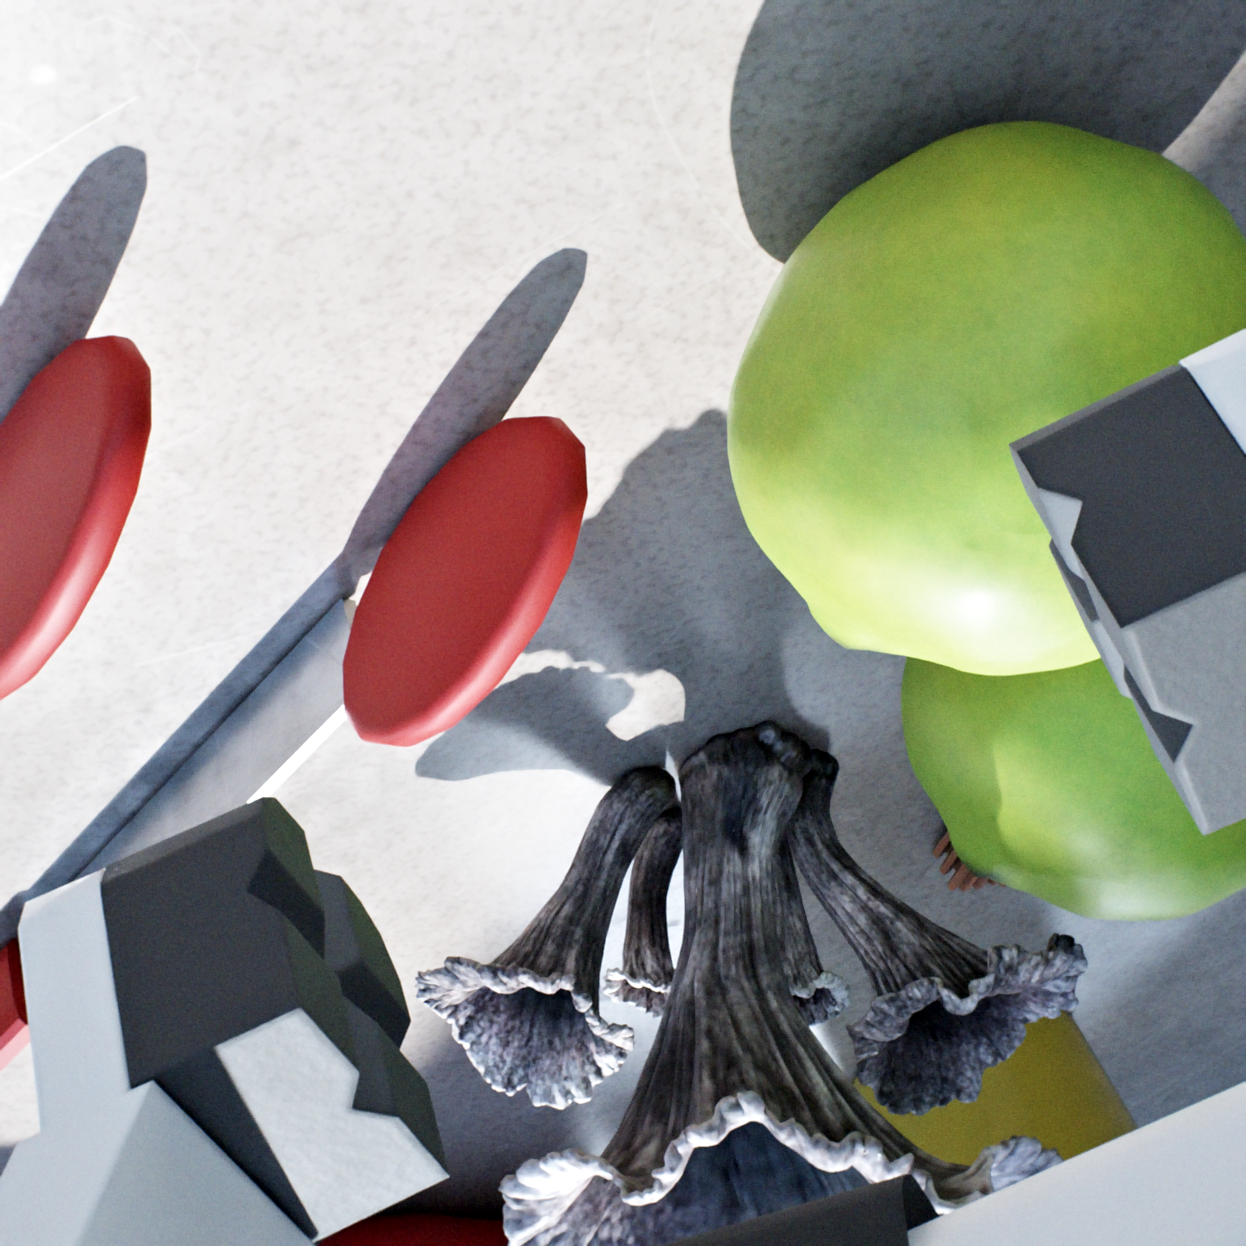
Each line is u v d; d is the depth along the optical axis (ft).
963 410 1.008
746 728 1.502
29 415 1.103
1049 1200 0.324
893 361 1.019
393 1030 0.488
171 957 0.445
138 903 0.456
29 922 0.463
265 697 1.335
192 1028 0.433
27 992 0.452
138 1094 0.428
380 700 1.249
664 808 1.506
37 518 1.082
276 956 0.437
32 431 1.098
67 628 1.080
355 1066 0.442
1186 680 0.426
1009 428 1.006
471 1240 1.861
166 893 0.456
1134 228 1.028
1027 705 1.258
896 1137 1.362
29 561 1.084
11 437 1.117
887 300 1.023
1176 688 0.427
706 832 1.477
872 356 1.023
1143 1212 0.317
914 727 1.323
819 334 1.043
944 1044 1.491
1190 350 1.027
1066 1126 1.841
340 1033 0.443
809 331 1.048
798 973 1.506
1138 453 0.436
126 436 1.036
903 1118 1.882
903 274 1.025
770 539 1.086
